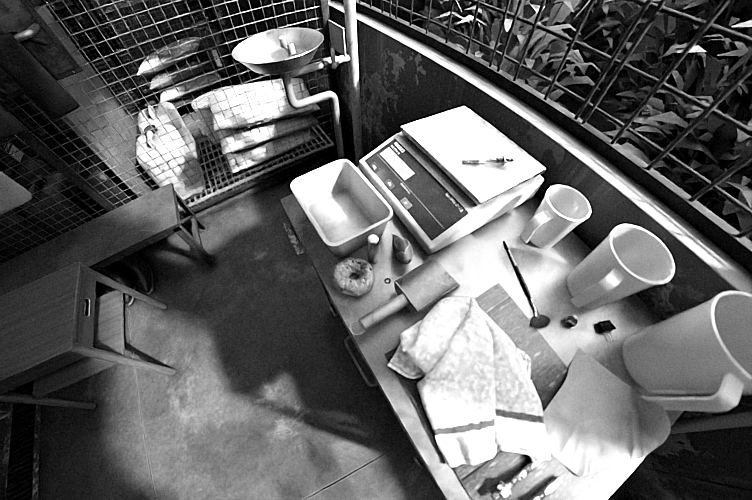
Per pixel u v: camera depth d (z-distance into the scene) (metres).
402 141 0.689
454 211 0.579
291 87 0.962
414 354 0.444
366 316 0.498
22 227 1.217
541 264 0.587
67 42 1.179
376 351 0.509
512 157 0.610
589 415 0.418
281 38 0.852
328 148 1.897
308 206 0.690
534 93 0.640
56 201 1.174
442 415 0.424
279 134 1.664
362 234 0.560
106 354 0.913
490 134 0.656
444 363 0.439
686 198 0.446
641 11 0.383
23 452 1.060
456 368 0.441
